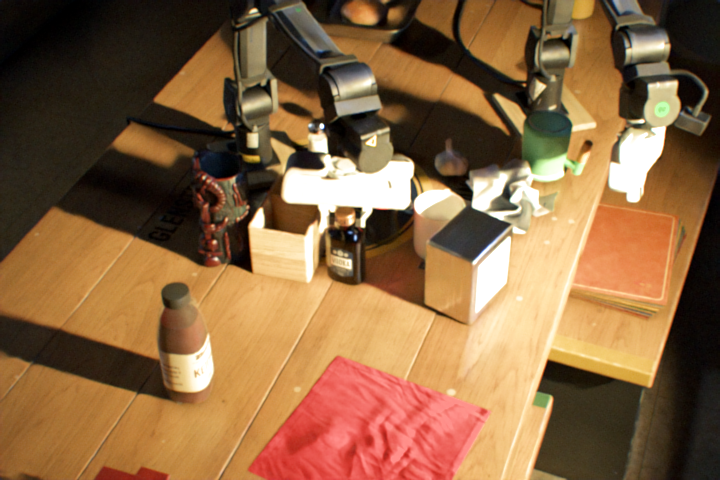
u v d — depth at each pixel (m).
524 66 2.386
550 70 2.153
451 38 2.483
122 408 1.655
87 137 3.553
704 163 2.635
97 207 2.029
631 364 2.136
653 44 1.719
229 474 1.558
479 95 2.301
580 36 2.482
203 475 1.557
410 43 2.468
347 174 1.721
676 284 2.310
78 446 1.600
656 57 1.731
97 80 3.817
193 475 1.558
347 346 1.748
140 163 2.133
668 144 2.697
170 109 2.276
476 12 2.573
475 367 1.709
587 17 2.548
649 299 2.232
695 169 2.617
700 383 2.706
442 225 1.843
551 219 1.985
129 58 3.927
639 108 1.712
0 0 3.735
